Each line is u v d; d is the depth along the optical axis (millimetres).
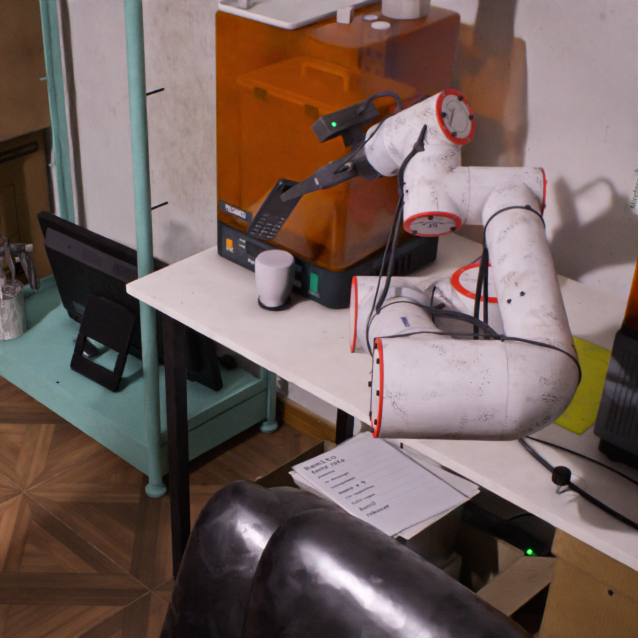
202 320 2041
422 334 1348
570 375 1301
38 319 3222
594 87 1999
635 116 1965
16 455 2935
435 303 1677
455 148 1590
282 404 3008
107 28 2927
